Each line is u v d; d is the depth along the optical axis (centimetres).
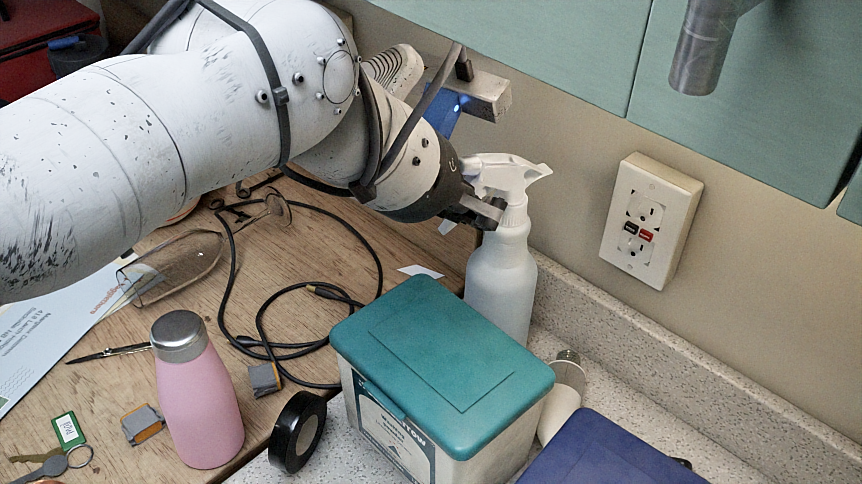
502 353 66.1
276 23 33.4
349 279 92.3
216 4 33.9
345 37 36.3
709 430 75.6
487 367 64.7
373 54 87.7
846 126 20.7
